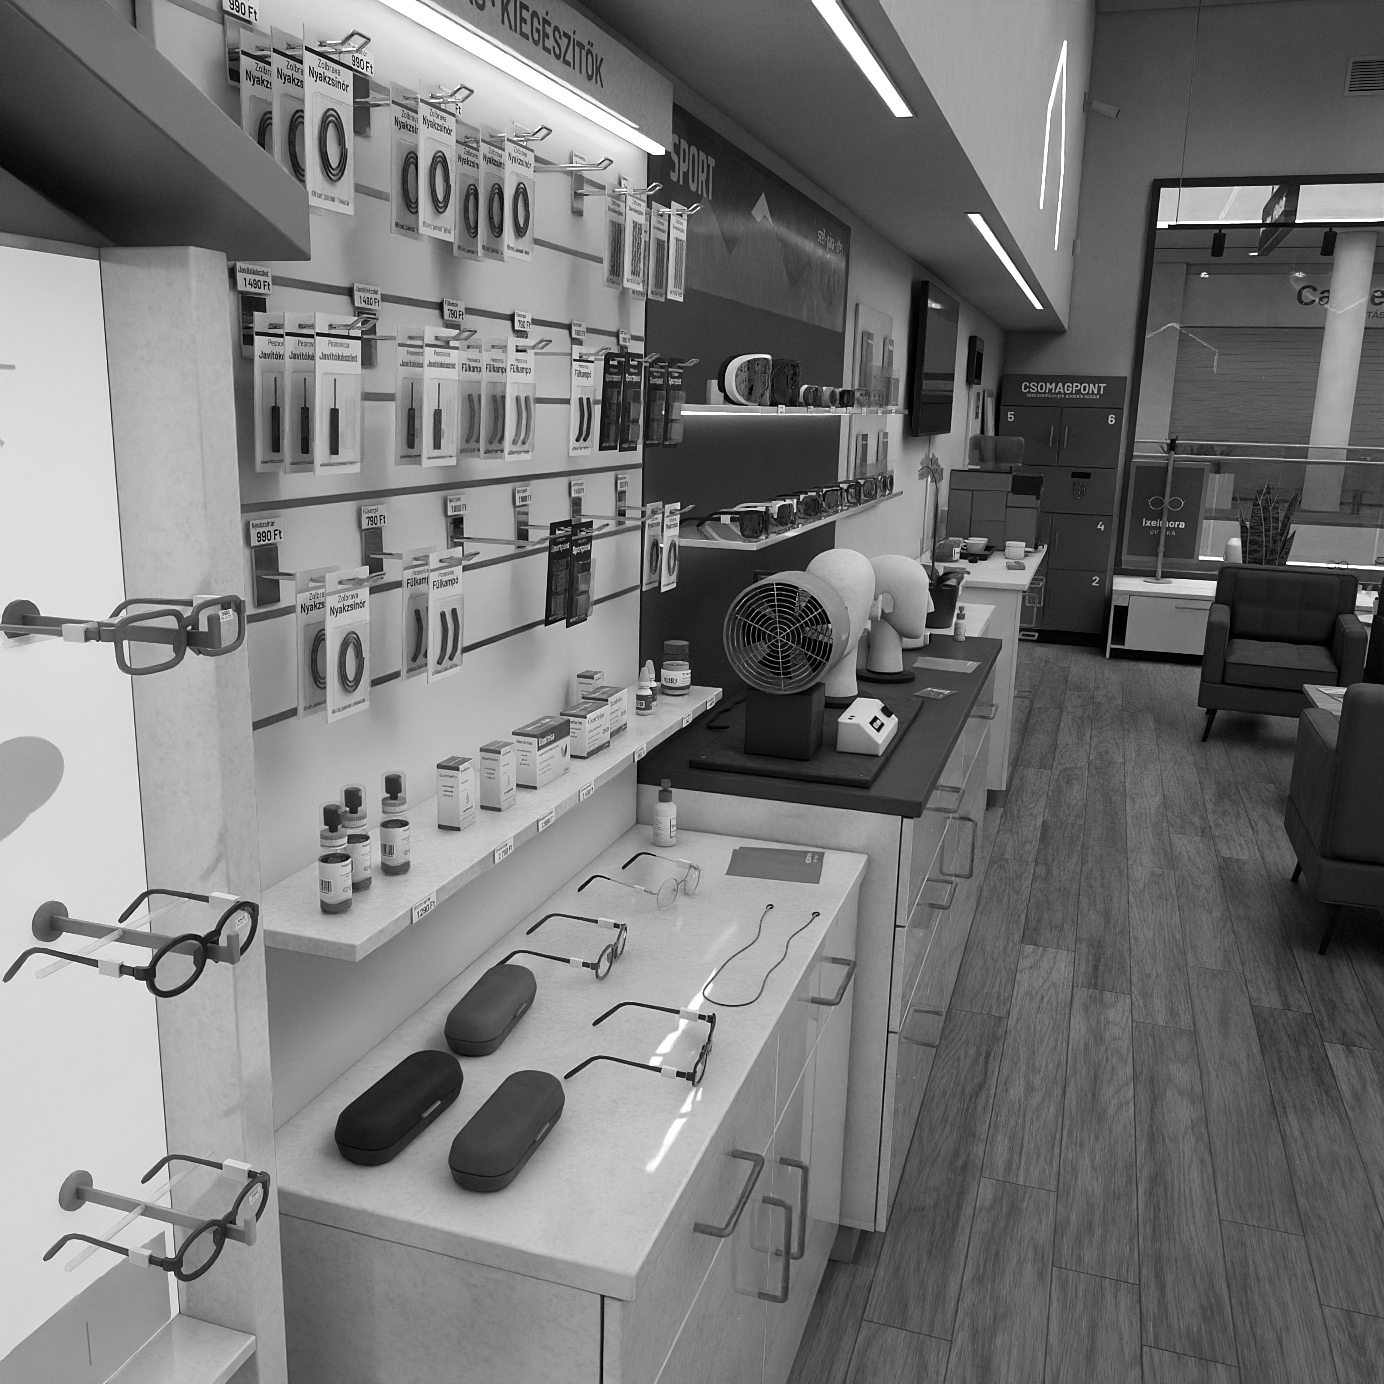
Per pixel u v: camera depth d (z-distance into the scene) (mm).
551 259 1675
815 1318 2161
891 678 2923
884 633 2933
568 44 1571
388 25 1267
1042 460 8256
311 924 1130
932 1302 2207
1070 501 8255
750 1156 1413
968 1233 2395
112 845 968
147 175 859
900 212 3512
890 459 4552
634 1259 1090
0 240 821
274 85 1022
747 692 2218
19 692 870
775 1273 1730
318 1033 1319
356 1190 1174
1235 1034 3196
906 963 2169
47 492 876
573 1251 1098
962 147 2621
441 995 1560
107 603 939
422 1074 1293
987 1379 2035
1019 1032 3176
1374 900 3571
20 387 846
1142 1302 2222
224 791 966
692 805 2186
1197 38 7874
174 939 835
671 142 1949
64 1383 973
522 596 1688
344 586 1287
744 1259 1534
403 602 1290
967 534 5774
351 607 1145
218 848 977
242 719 978
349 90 1069
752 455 2708
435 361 1246
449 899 1571
